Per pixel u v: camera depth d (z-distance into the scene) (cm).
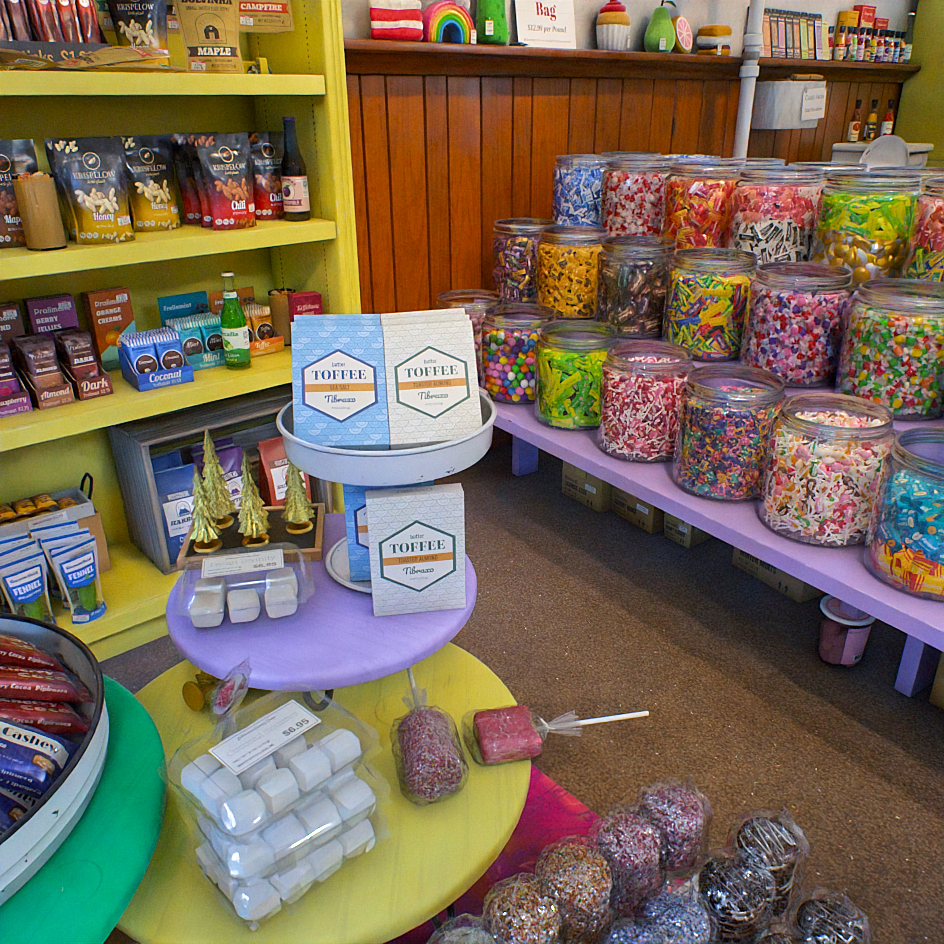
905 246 190.1
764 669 189.9
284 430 83.6
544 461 300.9
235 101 207.8
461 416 86.6
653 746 167.6
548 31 268.7
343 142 192.3
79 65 155.5
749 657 194.0
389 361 88.3
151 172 180.9
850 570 153.2
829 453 154.3
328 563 94.4
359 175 239.5
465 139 260.7
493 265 272.4
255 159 195.6
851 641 185.6
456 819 75.5
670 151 329.4
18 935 55.6
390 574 84.6
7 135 177.9
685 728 172.3
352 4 224.7
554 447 212.6
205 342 202.2
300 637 83.1
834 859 142.3
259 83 175.5
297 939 64.8
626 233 250.7
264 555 87.4
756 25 315.6
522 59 258.2
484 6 244.1
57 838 61.3
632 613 211.1
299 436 84.2
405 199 252.7
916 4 427.2
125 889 59.3
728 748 166.9
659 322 226.0
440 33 236.9
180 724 87.5
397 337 89.2
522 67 262.8
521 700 180.8
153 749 71.6
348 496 87.8
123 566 211.6
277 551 88.1
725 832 147.7
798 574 157.3
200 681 89.9
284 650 81.2
